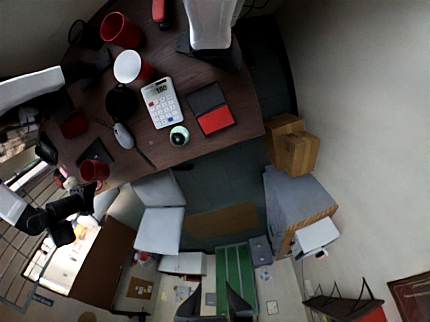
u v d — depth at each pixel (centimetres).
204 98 32.1
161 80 27.4
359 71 19.7
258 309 125.4
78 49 17.0
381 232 18.9
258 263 192.6
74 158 43.9
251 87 30.0
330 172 65.0
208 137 39.2
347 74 26.5
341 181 53.8
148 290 199.0
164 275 269.4
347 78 27.7
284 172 112.4
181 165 133.5
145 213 98.8
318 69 42.7
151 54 24.1
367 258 23.1
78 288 68.3
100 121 34.3
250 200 165.8
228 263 227.7
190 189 154.0
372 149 26.6
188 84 30.0
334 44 23.4
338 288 38.9
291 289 142.9
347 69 25.1
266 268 210.8
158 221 90.1
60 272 149.3
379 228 20.7
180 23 19.4
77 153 42.1
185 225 209.2
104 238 173.9
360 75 20.2
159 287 234.7
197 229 217.2
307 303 56.5
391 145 16.0
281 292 147.6
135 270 207.4
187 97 31.9
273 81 83.5
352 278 28.9
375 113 20.4
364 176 33.6
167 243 73.7
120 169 47.1
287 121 81.8
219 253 257.9
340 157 51.7
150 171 47.2
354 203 41.8
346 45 18.2
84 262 109.3
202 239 248.6
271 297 147.5
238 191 155.5
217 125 35.5
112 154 42.7
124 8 13.3
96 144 38.1
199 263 253.0
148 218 93.4
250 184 148.6
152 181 86.8
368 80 17.7
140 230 83.7
